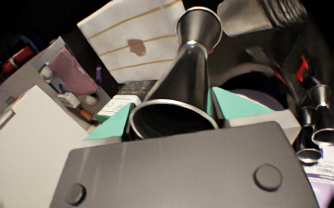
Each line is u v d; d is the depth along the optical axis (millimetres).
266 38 270
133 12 340
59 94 1016
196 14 128
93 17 395
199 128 101
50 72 807
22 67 907
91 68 596
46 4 1586
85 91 801
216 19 132
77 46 530
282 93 335
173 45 360
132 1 319
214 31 130
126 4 330
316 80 275
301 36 236
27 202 487
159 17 326
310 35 226
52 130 556
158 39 371
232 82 377
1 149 431
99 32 429
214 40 132
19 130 473
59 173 578
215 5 268
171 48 371
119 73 532
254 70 328
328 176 272
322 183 271
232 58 332
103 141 76
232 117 72
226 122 69
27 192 489
